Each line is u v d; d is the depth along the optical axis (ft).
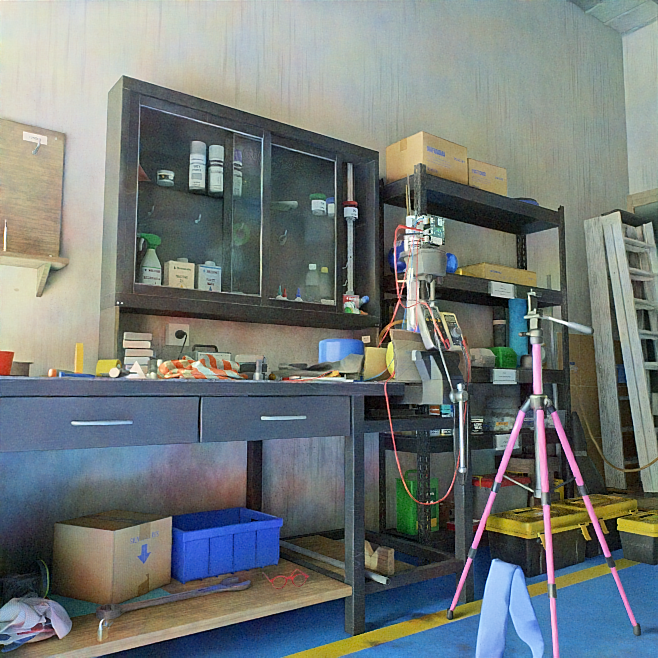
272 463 9.100
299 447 9.396
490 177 11.161
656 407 13.157
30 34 7.570
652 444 12.888
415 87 11.484
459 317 11.712
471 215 12.056
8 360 5.776
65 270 7.600
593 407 14.080
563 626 7.040
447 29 12.139
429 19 11.853
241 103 9.255
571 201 14.233
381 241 10.521
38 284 7.299
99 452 7.673
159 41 8.558
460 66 12.285
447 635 6.771
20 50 7.488
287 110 9.739
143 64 8.395
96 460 7.645
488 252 12.357
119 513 7.050
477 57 12.621
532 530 8.869
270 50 9.636
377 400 7.908
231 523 8.245
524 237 12.866
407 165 10.309
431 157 10.180
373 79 10.875
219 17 9.146
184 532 6.854
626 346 13.451
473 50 12.562
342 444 9.875
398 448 9.905
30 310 7.334
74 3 7.912
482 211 11.942
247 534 7.369
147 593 6.511
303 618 7.269
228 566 7.186
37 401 5.067
